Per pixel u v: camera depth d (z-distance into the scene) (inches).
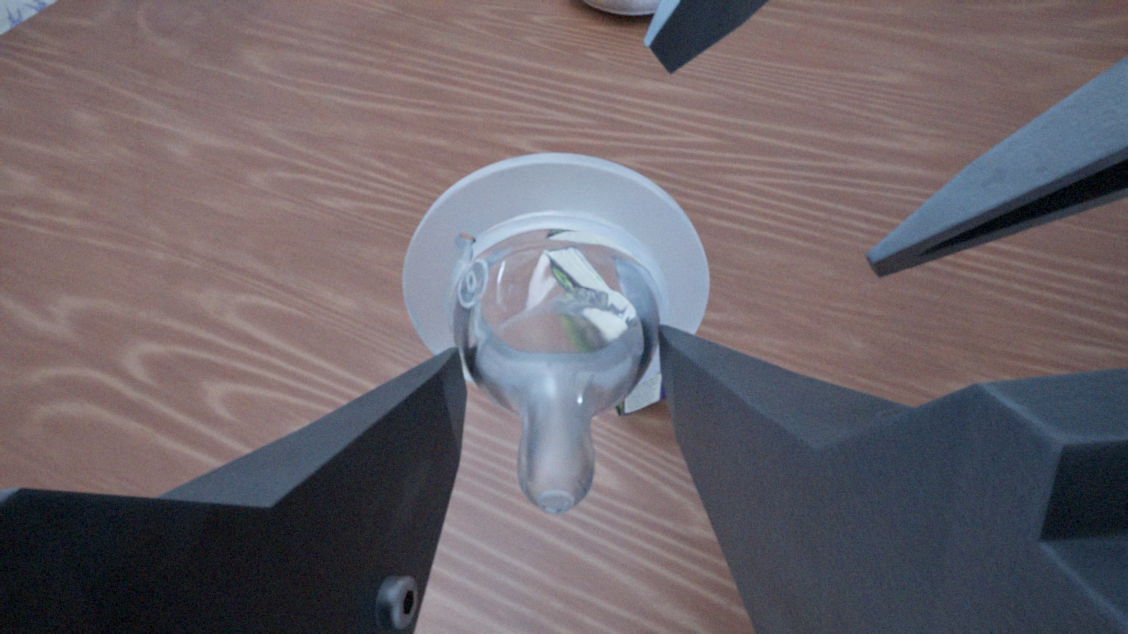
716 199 13.51
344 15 18.74
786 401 2.51
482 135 15.20
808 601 2.31
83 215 14.32
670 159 14.33
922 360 10.98
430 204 13.92
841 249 12.52
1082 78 15.09
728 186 13.72
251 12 19.11
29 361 12.06
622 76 16.25
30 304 12.88
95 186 14.88
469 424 10.76
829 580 2.11
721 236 12.90
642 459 10.22
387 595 2.76
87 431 11.11
